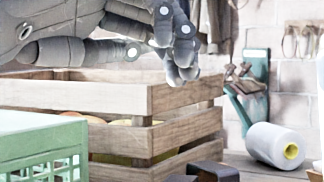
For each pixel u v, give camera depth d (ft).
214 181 2.010
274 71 11.064
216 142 3.234
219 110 3.256
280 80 11.013
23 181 2.071
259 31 11.155
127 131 2.563
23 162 2.061
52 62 1.256
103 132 2.629
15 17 1.106
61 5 1.141
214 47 11.241
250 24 11.240
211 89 3.137
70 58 1.272
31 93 2.823
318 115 10.677
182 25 1.182
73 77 3.782
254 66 11.177
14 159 2.029
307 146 10.846
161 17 1.123
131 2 1.205
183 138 2.839
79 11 1.219
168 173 2.705
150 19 1.265
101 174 2.658
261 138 3.209
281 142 3.089
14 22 1.109
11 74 3.413
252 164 3.298
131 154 2.565
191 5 11.291
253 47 11.253
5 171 1.994
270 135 3.150
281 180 2.930
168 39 1.120
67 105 2.718
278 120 11.113
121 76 3.595
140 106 2.517
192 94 2.914
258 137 3.242
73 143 2.269
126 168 2.588
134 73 3.545
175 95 2.739
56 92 2.744
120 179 2.607
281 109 11.058
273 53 11.040
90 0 1.197
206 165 2.092
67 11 1.196
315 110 10.699
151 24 1.282
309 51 10.650
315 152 10.773
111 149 2.616
